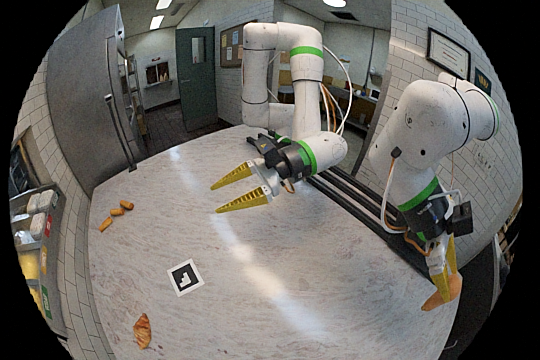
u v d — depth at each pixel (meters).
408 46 0.429
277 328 0.317
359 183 0.719
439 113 0.082
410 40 0.384
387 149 0.196
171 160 0.836
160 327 0.267
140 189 0.654
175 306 0.329
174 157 0.859
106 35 0.226
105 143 0.633
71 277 0.217
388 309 0.314
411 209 0.196
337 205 0.649
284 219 0.590
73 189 0.480
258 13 1.074
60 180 0.345
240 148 0.942
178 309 0.325
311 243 0.519
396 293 0.349
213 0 1.293
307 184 0.737
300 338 0.293
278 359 0.246
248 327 0.317
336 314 0.338
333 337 0.284
